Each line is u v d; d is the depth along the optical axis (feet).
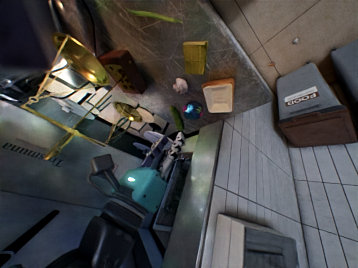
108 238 0.395
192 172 1.564
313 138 2.577
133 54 1.182
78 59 0.942
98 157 0.507
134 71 1.282
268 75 3.642
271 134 2.798
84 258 0.385
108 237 0.397
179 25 0.847
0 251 4.589
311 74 2.686
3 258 4.198
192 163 1.676
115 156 13.501
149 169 0.616
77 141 11.874
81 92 8.917
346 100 2.876
